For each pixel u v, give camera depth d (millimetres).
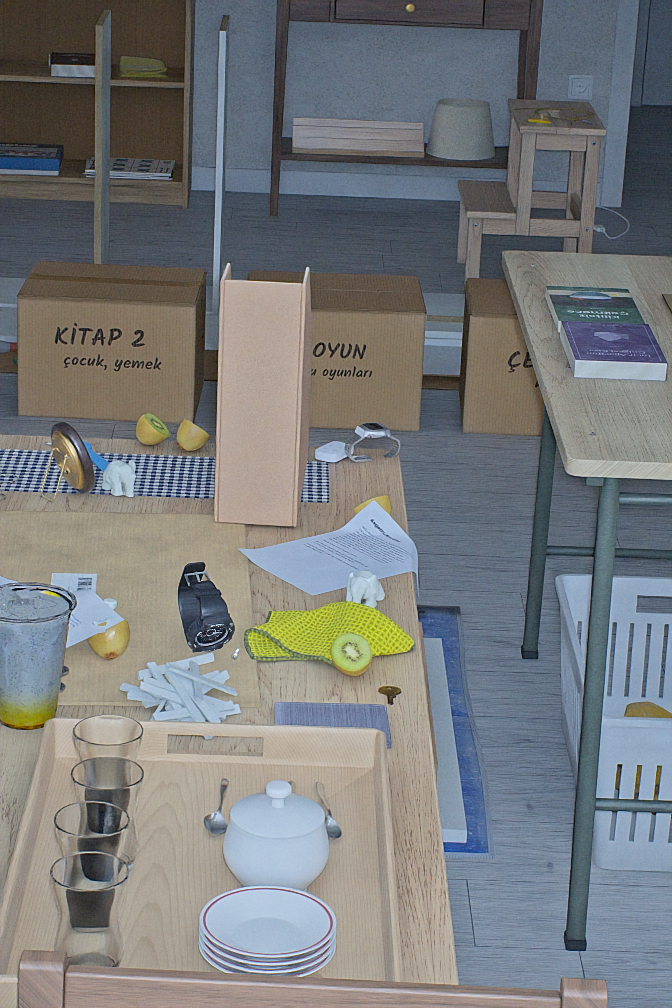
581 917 3350
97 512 2822
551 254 4107
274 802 1959
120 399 5520
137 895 1964
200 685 2309
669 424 3222
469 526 4972
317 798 2142
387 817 2030
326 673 2418
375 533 2800
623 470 3071
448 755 3879
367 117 7824
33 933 1900
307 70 7768
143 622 2513
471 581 4679
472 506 5090
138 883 1983
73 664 2403
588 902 3494
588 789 3298
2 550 2692
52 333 5467
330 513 2864
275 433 2764
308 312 2812
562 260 4070
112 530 2767
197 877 1996
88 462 2840
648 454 3097
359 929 1927
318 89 7790
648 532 4984
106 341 5471
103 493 2894
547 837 3680
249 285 2705
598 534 3197
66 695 2332
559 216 7755
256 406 2754
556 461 5398
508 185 7022
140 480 2944
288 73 7771
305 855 1941
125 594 2584
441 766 3840
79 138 7824
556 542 4905
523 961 3329
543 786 3845
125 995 1670
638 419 3237
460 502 5110
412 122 7716
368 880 2004
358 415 5539
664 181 8343
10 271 6790
